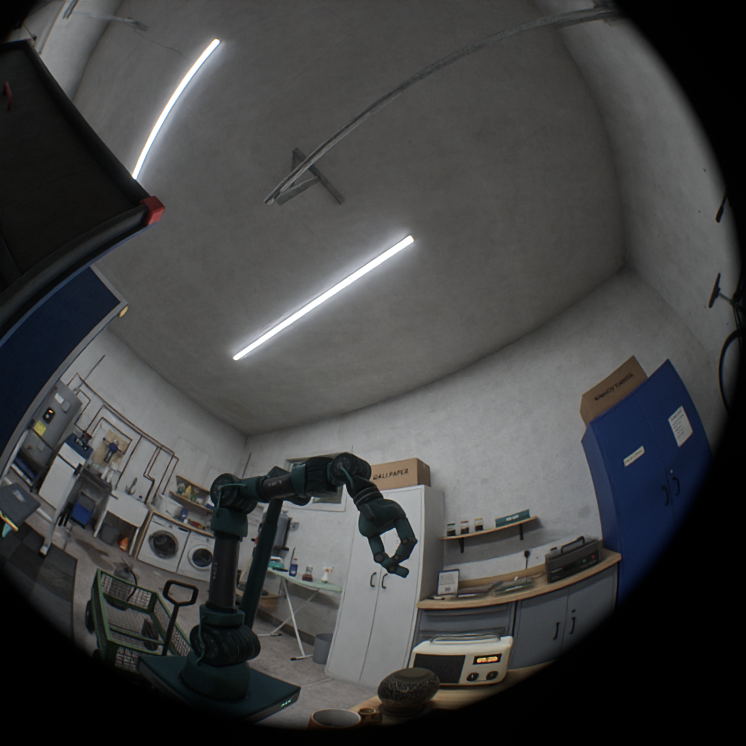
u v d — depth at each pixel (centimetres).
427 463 181.4
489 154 114.0
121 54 76.2
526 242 141.2
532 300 167.6
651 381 41.9
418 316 200.2
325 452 277.9
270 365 273.8
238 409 366.7
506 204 130.2
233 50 93.2
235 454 395.8
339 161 138.9
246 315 232.5
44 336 35.1
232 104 120.0
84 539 80.6
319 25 80.5
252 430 413.8
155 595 45.8
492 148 110.9
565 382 128.3
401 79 98.7
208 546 210.8
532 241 139.2
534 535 68.0
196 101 117.7
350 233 168.0
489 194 130.0
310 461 49.7
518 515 84.1
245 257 193.4
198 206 170.5
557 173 102.6
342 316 213.6
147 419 304.0
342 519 187.1
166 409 341.0
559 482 82.7
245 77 107.3
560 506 69.0
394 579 84.4
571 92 58.2
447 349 217.1
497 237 146.0
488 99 91.2
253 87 112.1
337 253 179.0
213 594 23.1
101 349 288.9
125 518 155.0
